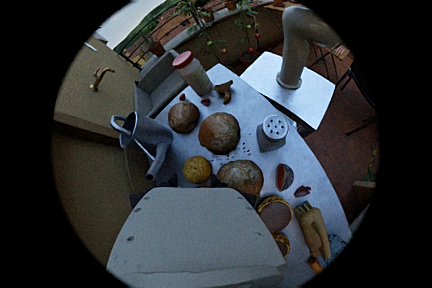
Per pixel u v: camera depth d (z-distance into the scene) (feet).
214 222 0.169
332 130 2.400
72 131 0.478
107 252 0.320
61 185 0.278
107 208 0.572
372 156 1.408
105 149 0.865
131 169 0.870
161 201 0.227
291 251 0.463
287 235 0.521
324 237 0.240
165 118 1.184
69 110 0.509
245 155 0.773
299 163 0.614
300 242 0.460
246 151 0.776
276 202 0.546
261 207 0.573
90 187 0.526
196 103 1.047
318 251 0.278
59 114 0.326
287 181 0.523
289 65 0.876
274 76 1.301
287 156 0.658
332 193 0.459
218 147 0.698
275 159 0.687
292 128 0.676
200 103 1.027
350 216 1.455
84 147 0.618
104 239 0.376
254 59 3.248
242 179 0.557
